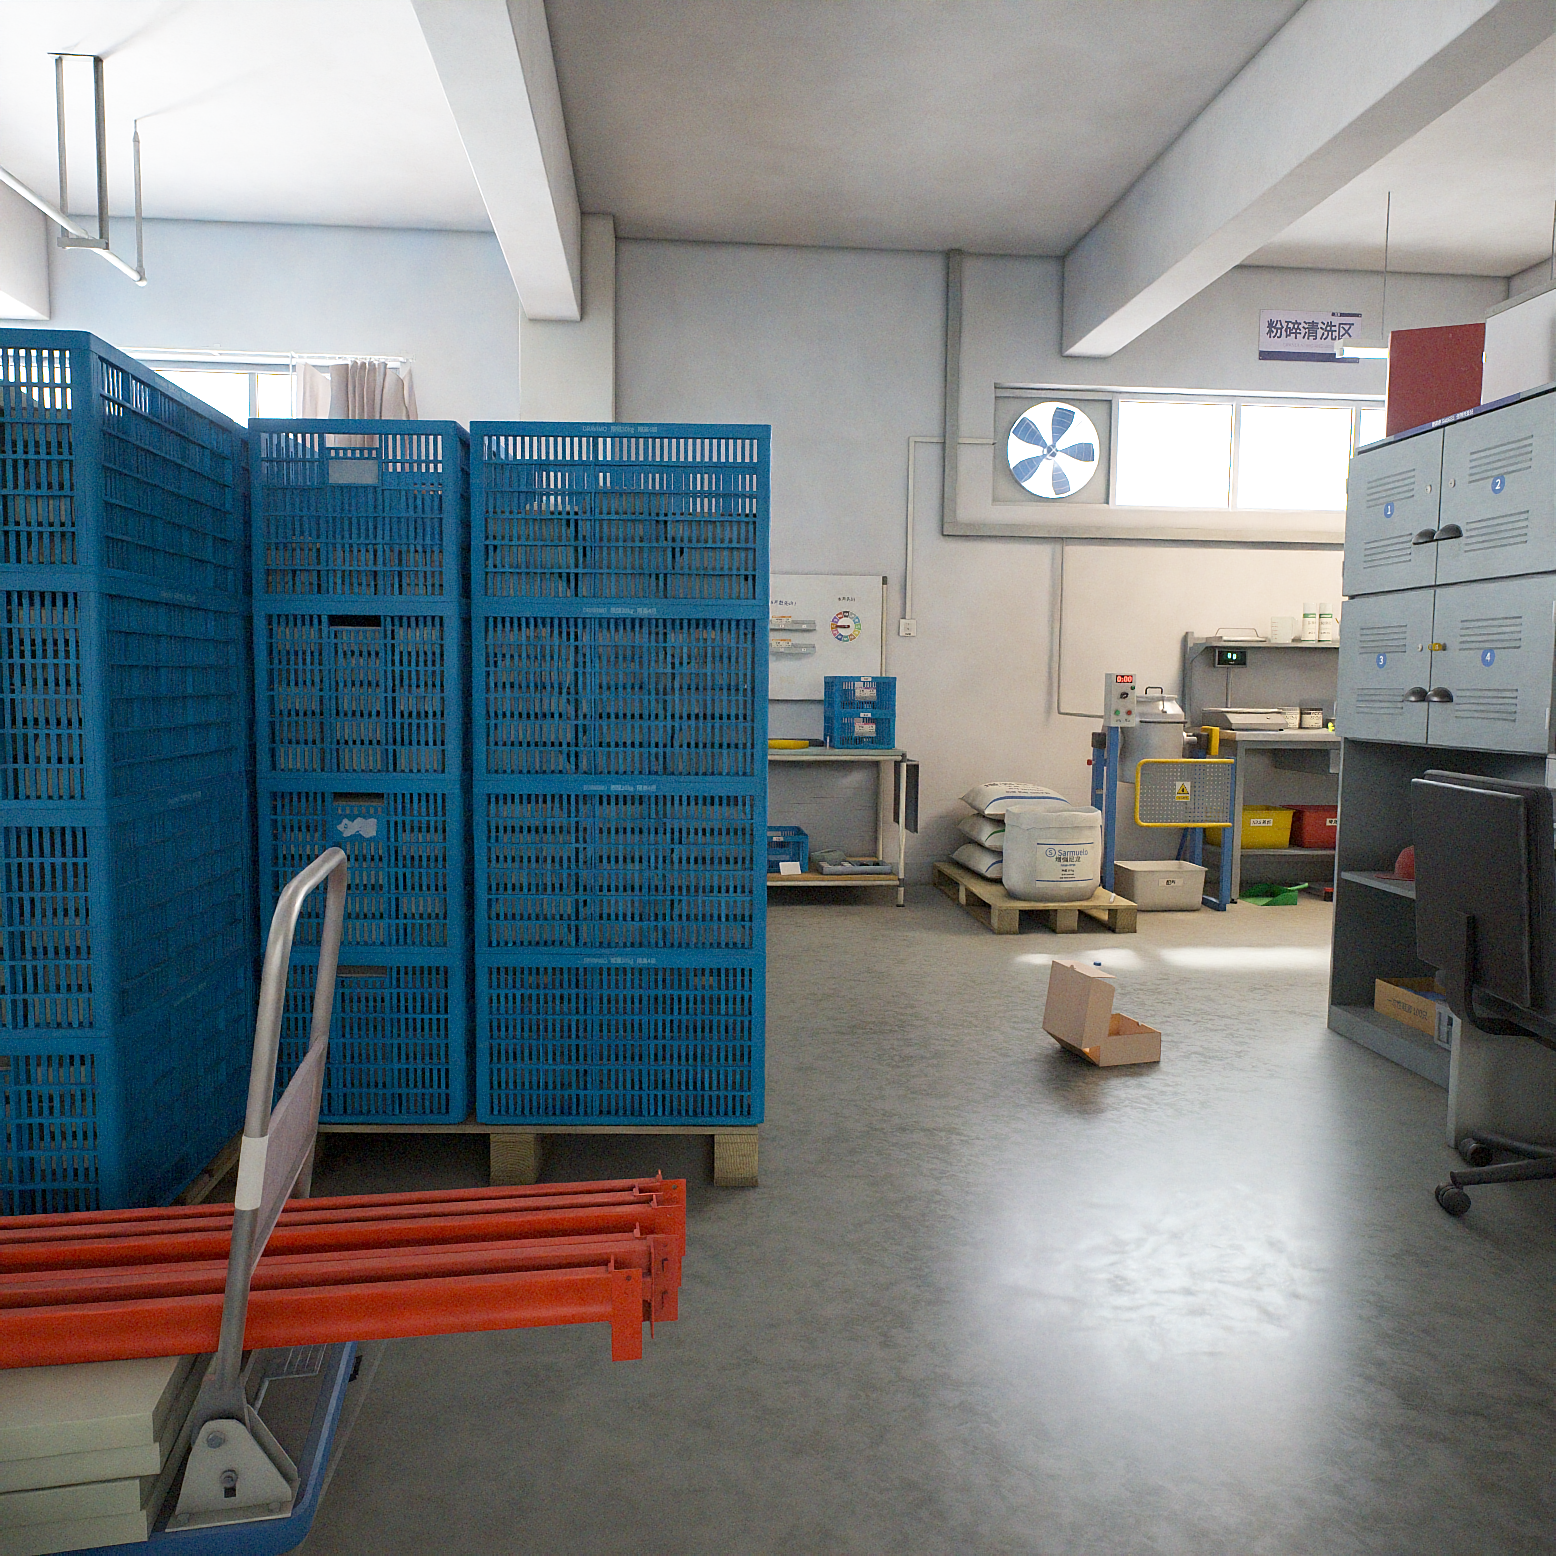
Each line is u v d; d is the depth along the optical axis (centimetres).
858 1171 256.2
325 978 165.9
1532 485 279.5
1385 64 333.9
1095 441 625.3
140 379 193.2
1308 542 621.1
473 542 235.9
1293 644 603.0
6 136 478.3
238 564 239.2
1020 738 620.3
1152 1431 167.9
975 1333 192.8
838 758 551.3
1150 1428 168.6
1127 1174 256.1
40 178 518.5
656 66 418.6
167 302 565.7
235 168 506.3
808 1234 226.7
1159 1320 197.3
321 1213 154.6
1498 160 486.2
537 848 243.4
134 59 417.5
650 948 242.9
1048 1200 242.7
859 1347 188.4
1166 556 619.5
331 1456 160.7
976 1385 178.5
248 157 495.4
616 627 277.6
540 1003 243.6
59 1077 186.0
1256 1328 195.1
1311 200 408.0
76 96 444.6
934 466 604.9
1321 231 563.9
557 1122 245.5
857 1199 242.3
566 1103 246.4
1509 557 287.0
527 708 243.0
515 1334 191.1
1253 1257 219.4
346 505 236.0
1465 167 493.1
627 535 237.2
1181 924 524.9
